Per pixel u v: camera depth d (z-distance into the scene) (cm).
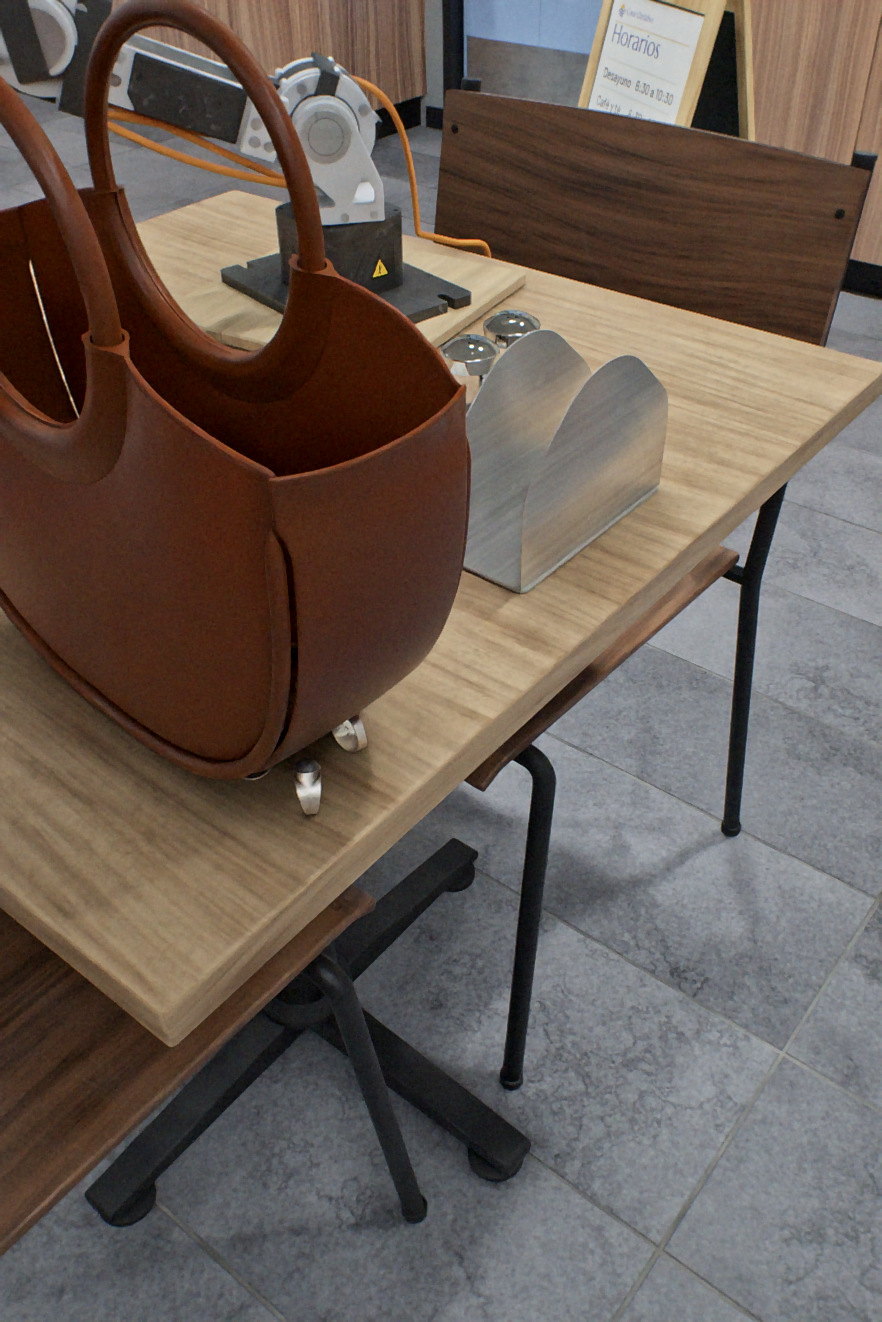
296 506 35.9
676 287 112.7
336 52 365.5
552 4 365.4
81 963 45.5
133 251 50.5
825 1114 118.4
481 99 117.5
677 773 157.0
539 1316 103.6
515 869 144.2
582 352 86.4
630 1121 118.0
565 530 63.4
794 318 104.6
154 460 38.1
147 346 54.9
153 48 79.3
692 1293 105.0
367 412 45.5
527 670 57.4
